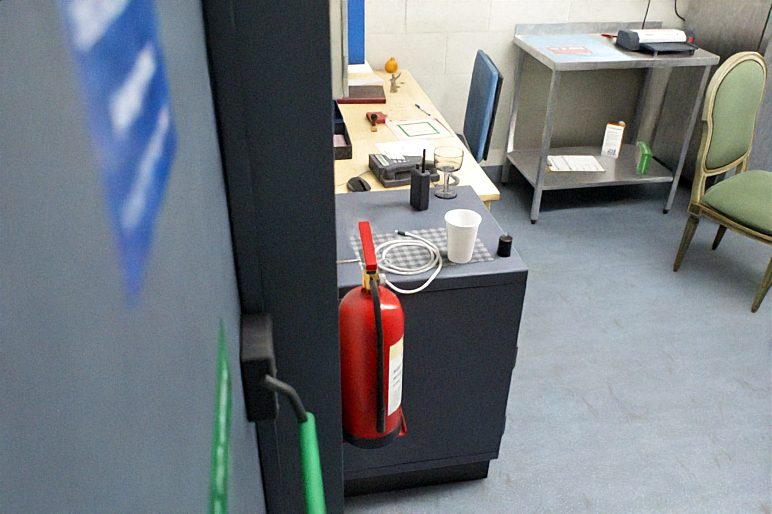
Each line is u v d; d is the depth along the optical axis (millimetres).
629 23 3493
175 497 353
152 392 317
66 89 220
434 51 3396
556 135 3793
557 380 2408
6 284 160
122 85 304
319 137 877
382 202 1889
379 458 1857
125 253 283
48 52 205
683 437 2178
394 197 1918
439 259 1610
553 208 3614
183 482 381
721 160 2813
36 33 195
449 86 3513
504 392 1806
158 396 330
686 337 2642
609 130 3622
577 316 2752
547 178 3423
